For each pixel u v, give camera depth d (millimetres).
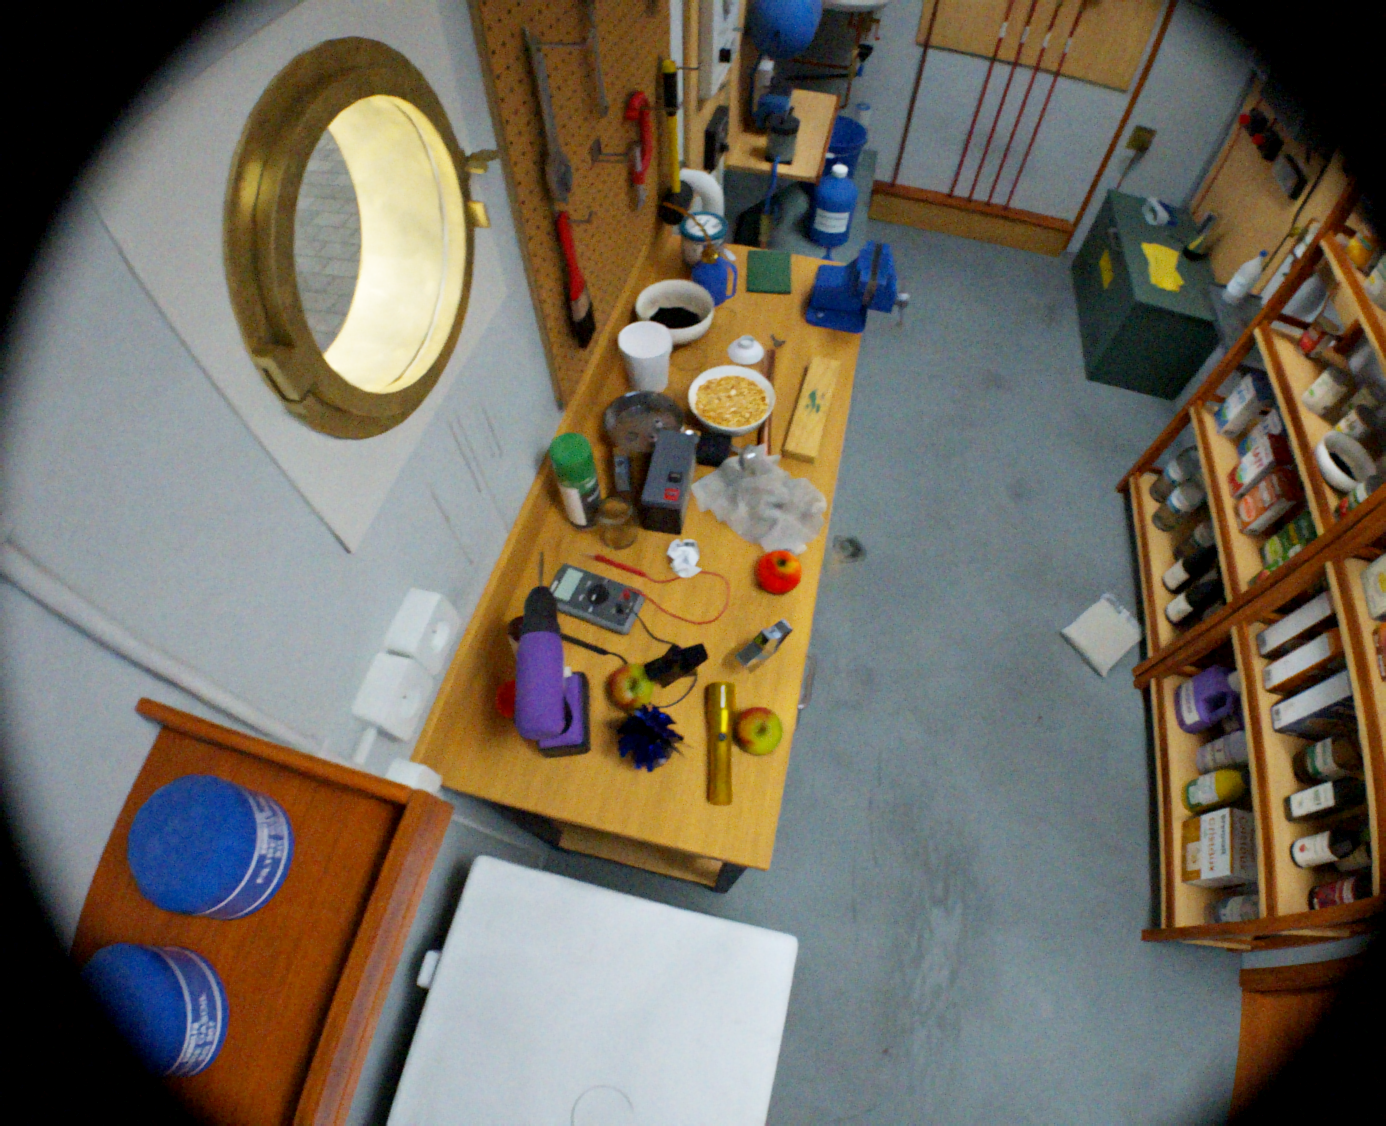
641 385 1261
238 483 481
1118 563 2193
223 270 410
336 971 374
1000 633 2050
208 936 376
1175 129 2467
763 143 2082
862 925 1633
